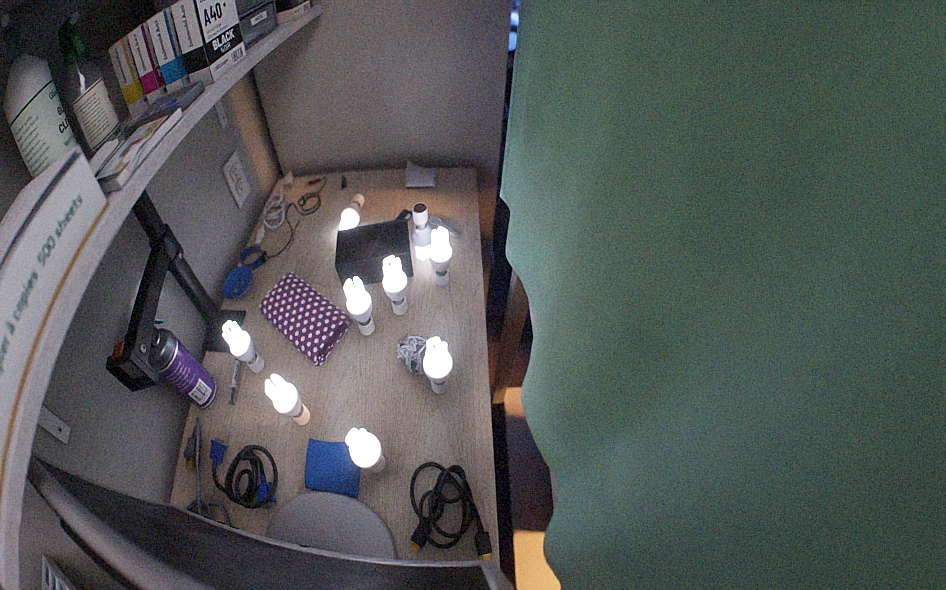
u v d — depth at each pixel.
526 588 0.736
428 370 0.484
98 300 0.283
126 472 0.295
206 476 0.414
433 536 0.414
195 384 0.440
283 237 0.734
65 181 0.112
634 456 0.161
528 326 1.502
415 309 0.634
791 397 0.058
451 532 0.419
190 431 0.453
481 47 0.692
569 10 0.215
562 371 0.246
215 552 0.169
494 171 0.947
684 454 0.109
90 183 0.141
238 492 0.387
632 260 0.147
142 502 0.222
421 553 0.399
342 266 0.611
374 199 0.813
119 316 0.330
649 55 0.107
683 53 0.089
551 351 0.262
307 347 0.553
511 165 0.498
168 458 0.408
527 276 0.436
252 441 0.465
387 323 0.614
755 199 0.079
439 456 0.483
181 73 0.274
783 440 0.057
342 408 0.517
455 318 0.626
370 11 0.609
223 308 0.611
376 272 0.644
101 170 0.183
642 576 0.115
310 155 0.864
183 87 0.275
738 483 0.070
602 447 0.210
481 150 0.896
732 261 0.094
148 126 0.223
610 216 0.160
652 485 0.125
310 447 0.458
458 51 0.697
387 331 0.604
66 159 0.109
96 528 0.077
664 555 0.099
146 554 0.091
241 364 0.543
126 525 0.119
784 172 0.066
